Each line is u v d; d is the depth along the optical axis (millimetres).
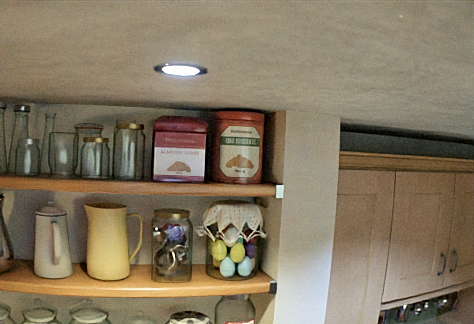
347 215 1399
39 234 916
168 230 1172
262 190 1023
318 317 1099
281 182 1058
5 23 326
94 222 959
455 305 1887
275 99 864
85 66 556
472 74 447
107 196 1113
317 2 289
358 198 1412
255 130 1056
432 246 1553
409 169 1495
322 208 1086
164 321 1174
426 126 1212
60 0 285
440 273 1555
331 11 306
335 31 359
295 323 1076
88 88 774
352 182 1392
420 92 627
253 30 377
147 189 934
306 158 1065
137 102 1012
